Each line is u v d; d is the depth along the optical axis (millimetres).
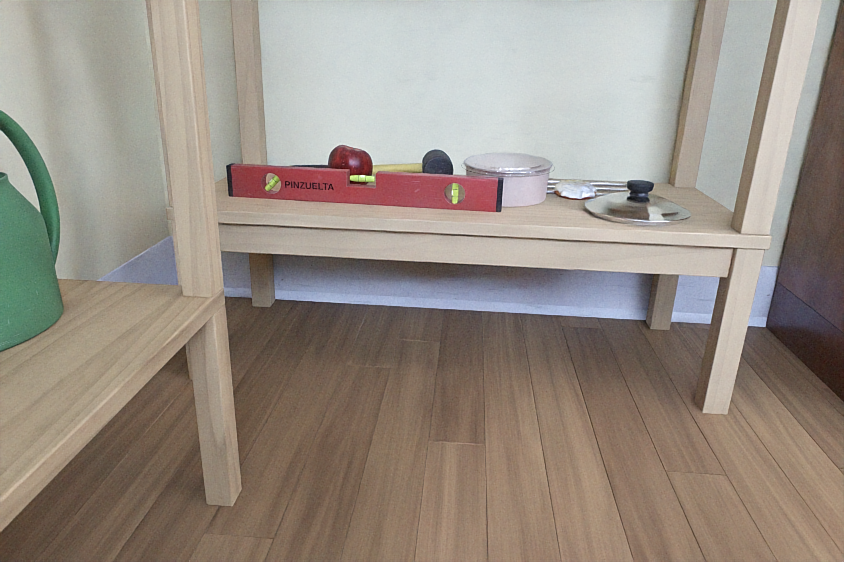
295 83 1275
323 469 859
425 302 1398
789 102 846
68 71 1031
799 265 1228
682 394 1074
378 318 1337
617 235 924
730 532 767
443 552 724
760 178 884
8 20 893
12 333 560
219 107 1304
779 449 932
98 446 893
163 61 602
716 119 1234
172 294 693
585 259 953
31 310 576
